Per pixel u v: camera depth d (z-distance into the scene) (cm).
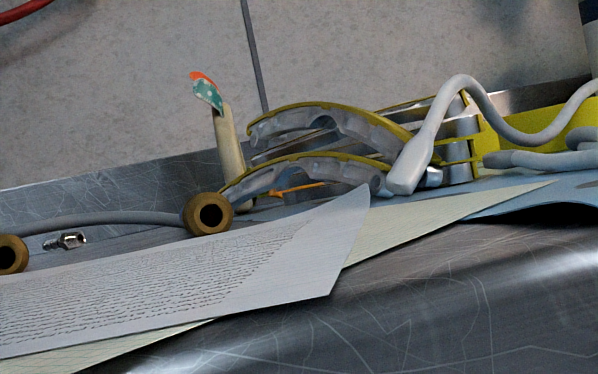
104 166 75.3
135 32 76.5
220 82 78.5
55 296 27.5
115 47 75.9
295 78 80.6
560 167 36.5
